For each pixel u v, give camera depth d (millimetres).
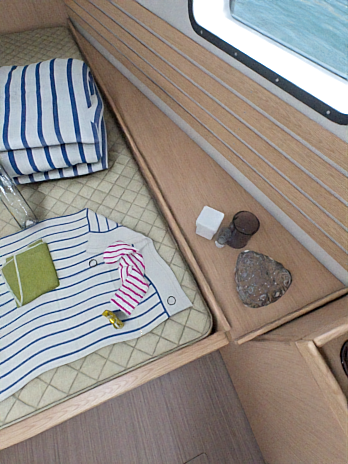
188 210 716
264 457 884
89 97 723
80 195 725
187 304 563
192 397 1055
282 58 490
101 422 1005
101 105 766
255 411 785
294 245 666
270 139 557
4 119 624
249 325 558
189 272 623
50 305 554
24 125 612
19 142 591
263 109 528
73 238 643
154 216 692
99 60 1139
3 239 635
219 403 1047
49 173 703
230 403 1048
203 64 610
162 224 683
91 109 693
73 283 582
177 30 625
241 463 952
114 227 651
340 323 351
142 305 560
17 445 961
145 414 1022
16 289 564
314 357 319
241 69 527
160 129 897
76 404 515
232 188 762
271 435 688
